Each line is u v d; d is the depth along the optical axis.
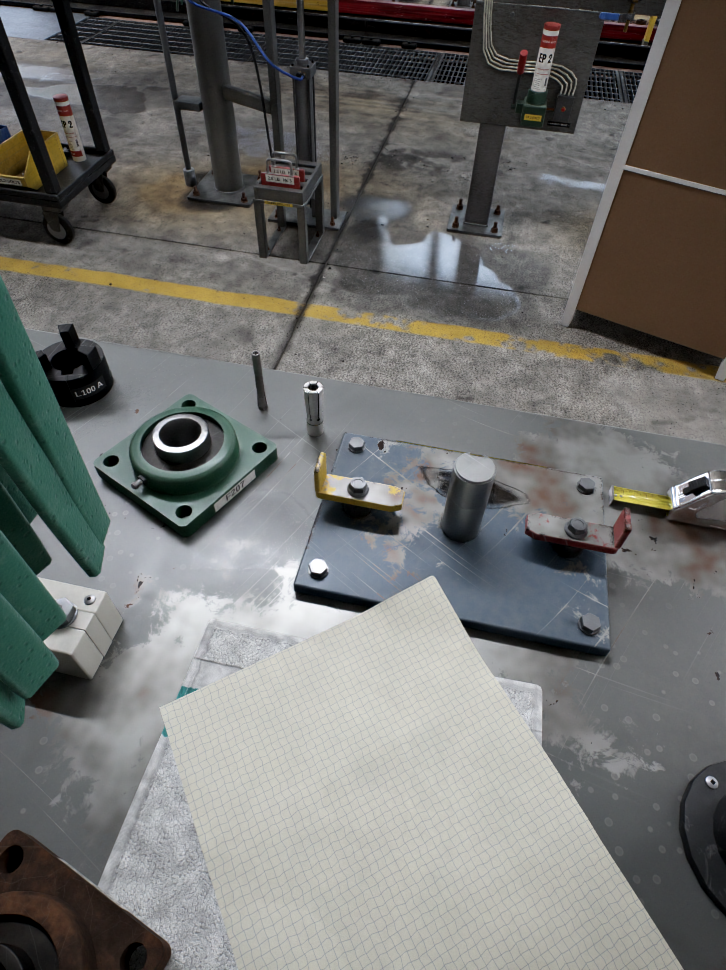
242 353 2.070
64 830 0.366
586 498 0.529
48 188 2.278
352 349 2.103
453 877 0.352
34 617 0.180
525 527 0.484
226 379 0.633
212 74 2.429
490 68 2.218
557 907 0.345
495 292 2.357
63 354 0.606
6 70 1.984
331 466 0.560
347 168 3.027
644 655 0.450
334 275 2.399
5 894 0.316
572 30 2.086
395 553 0.487
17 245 2.469
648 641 0.457
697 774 0.397
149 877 0.348
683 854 0.368
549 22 2.052
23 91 2.049
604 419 1.916
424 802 0.377
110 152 2.557
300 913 0.339
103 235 2.540
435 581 0.463
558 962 0.329
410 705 0.415
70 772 0.387
